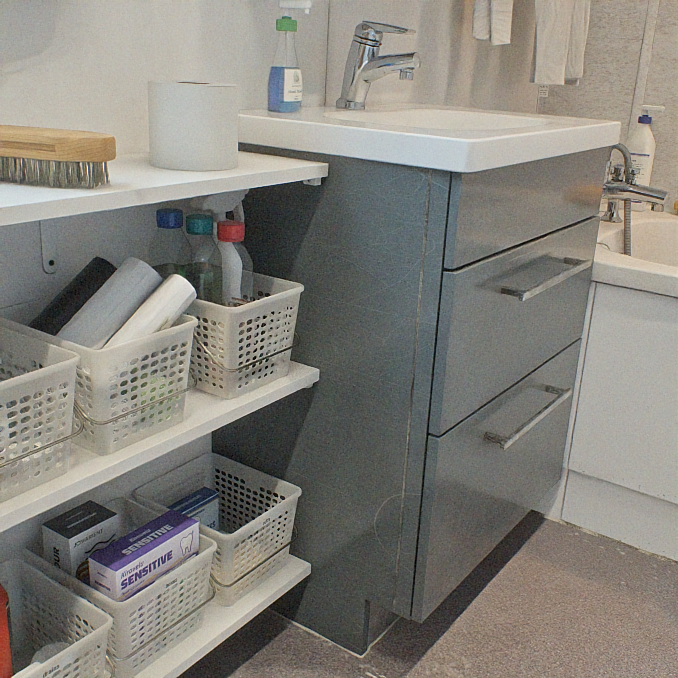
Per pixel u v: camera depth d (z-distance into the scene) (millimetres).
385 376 1163
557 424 1584
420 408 1141
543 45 1811
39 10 968
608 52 2107
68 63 1016
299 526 1336
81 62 1031
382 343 1152
